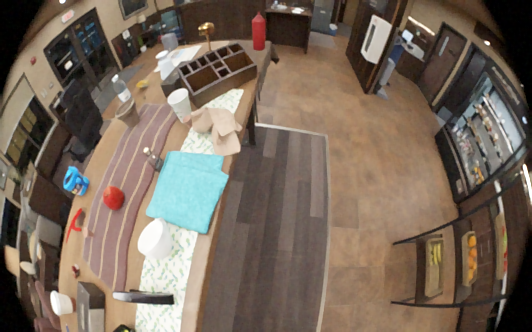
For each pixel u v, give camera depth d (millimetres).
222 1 1996
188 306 309
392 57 1794
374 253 1171
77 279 259
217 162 485
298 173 1530
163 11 3369
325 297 1037
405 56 2456
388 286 1014
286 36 2758
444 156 1604
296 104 1976
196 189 435
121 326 211
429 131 1970
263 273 1138
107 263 323
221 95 645
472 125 1053
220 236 1262
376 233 1253
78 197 414
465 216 442
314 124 1822
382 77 1957
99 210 400
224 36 2648
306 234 1276
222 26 2455
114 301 272
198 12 2163
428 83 2333
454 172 1358
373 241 1222
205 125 494
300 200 1410
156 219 375
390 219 1306
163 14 3323
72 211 381
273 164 1570
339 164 1582
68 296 186
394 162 1615
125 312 265
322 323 935
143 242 331
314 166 1566
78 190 385
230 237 1261
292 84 2188
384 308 921
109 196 359
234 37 2661
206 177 452
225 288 1075
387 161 1617
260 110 1910
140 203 423
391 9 1043
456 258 434
